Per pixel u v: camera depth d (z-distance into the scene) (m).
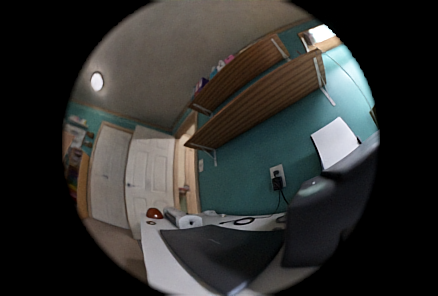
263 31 0.549
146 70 0.901
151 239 0.136
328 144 0.226
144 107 1.540
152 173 1.364
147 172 1.302
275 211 0.353
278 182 0.387
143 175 1.232
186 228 0.274
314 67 0.195
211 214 0.619
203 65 1.111
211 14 0.342
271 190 0.451
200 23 0.468
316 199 0.058
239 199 0.579
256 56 0.517
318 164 0.295
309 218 0.053
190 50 0.851
